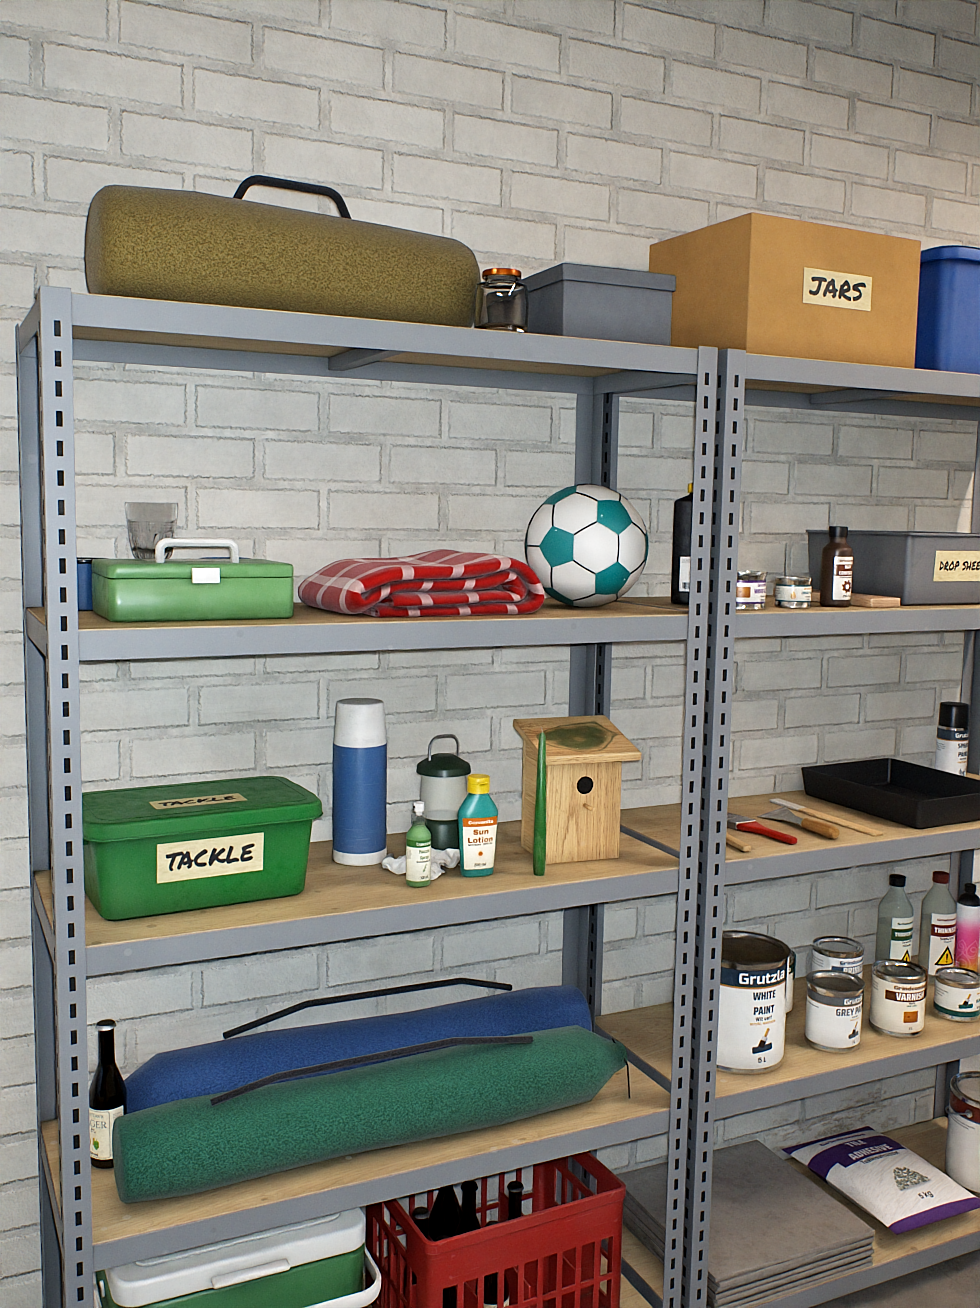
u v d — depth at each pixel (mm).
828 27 2489
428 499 2220
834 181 2539
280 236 1761
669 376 2099
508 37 2187
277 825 1834
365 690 2208
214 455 2042
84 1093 1664
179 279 1709
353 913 1812
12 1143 2023
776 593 2213
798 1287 2304
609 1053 2124
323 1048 2067
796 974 2740
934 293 2294
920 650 2794
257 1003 2185
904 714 2795
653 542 2443
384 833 2067
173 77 1945
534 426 2297
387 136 2110
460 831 1983
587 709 2400
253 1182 1860
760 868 2144
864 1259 2379
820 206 2530
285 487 2101
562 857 2081
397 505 2195
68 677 1593
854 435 2638
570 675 2387
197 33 1954
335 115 2066
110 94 1907
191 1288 1821
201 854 1784
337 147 2074
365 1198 1875
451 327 1775
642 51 2308
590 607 2130
